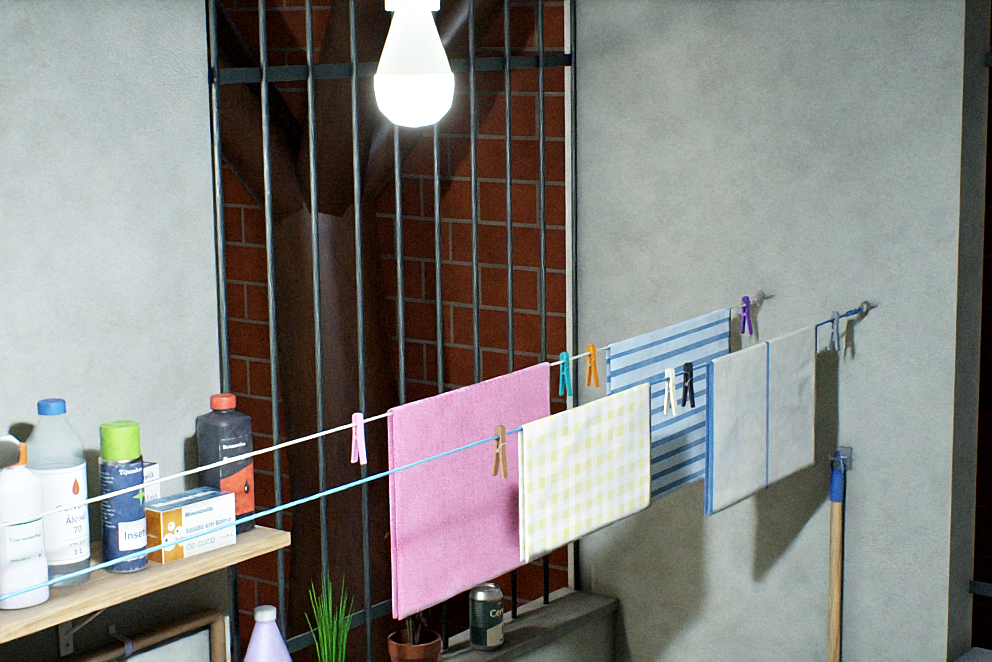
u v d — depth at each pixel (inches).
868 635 142.41
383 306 213.69
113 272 108.29
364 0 189.21
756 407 124.03
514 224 237.67
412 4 55.60
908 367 137.26
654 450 130.69
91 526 108.66
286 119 213.92
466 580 113.93
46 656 106.79
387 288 251.97
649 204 148.70
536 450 103.57
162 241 111.18
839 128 137.85
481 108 238.19
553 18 229.61
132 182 108.85
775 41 139.98
